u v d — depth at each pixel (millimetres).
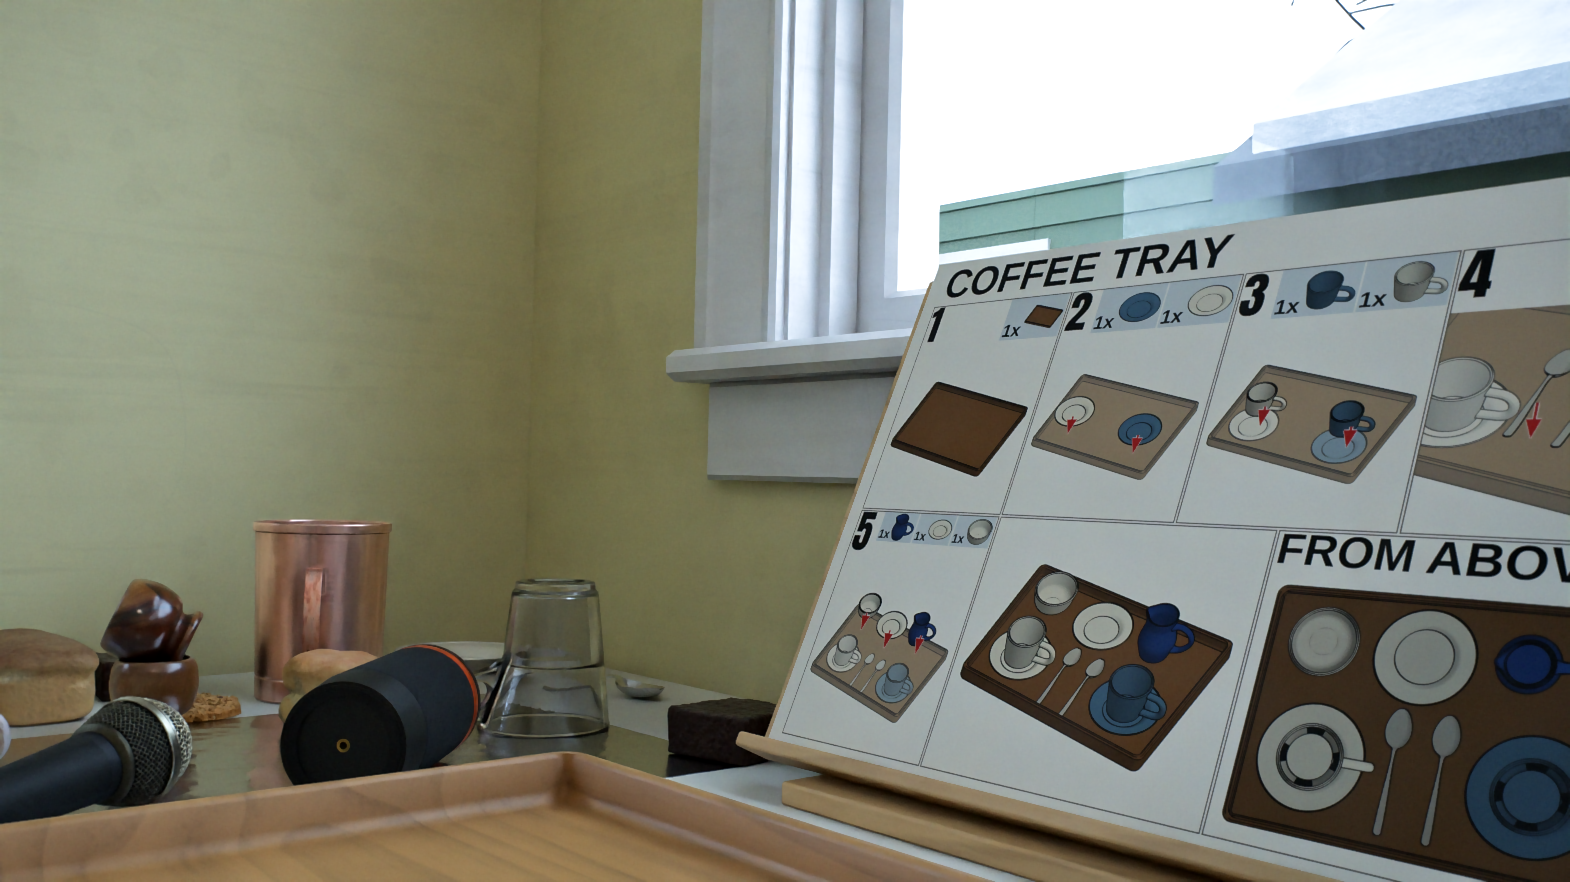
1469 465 526
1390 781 492
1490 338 545
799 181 1011
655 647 1117
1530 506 503
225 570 1100
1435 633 505
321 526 933
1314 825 503
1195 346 649
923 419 762
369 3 1181
